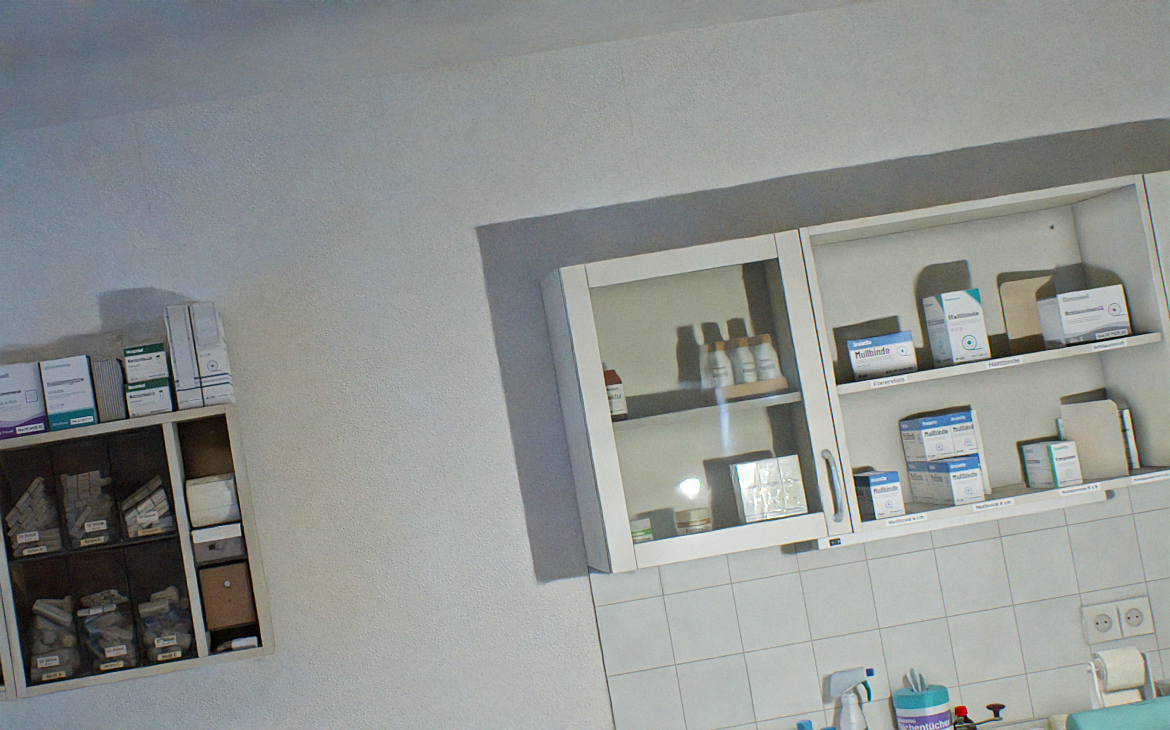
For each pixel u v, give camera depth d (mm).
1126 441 3749
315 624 3768
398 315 3824
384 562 3786
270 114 3838
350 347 3813
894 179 3911
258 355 3800
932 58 3936
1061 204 3853
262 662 3756
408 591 3784
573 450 3735
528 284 3846
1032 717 3838
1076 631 3857
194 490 3621
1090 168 3940
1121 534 3878
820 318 3553
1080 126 3945
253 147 3831
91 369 3661
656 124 3888
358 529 3787
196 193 3817
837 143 3909
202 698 3743
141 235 3803
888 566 3842
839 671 3729
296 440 3793
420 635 3779
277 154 3833
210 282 3805
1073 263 3912
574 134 3875
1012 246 3906
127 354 3633
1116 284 3764
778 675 3811
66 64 3298
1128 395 3792
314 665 3762
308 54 3541
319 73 3732
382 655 3772
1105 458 3636
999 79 3942
